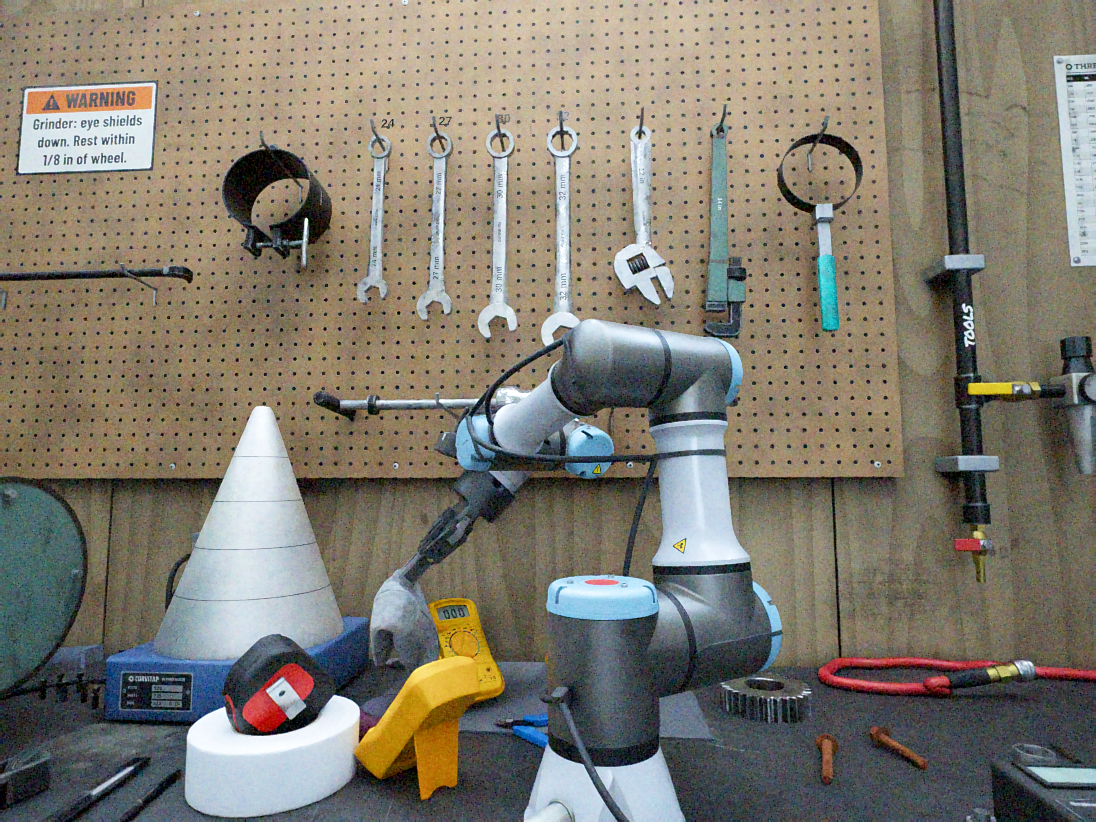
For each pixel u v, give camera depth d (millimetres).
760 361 1021
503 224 1020
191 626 776
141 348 1097
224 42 1142
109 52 1156
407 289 1074
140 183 1127
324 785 581
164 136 1132
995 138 1055
